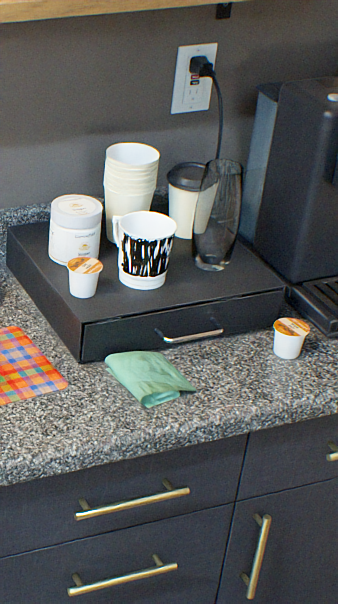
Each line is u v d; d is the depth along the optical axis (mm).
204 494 1608
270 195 1731
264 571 1765
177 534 1638
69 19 1688
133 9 1470
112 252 1709
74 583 1620
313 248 1690
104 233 1760
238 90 1864
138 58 1766
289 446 1613
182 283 1636
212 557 1698
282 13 1810
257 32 1814
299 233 1677
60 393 1530
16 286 1765
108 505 1508
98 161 1848
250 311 1639
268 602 1817
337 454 1611
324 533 1763
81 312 1563
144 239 1564
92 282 1581
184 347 1631
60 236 1647
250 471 1614
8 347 1617
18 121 1755
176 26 1757
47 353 1610
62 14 1439
